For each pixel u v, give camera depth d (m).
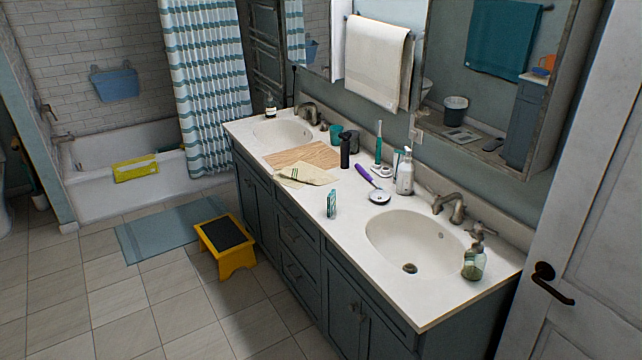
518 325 1.425
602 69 0.966
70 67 3.204
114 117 3.531
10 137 3.221
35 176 3.436
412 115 1.806
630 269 1.043
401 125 1.900
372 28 1.747
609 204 1.042
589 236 1.118
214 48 2.941
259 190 2.336
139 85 3.517
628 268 1.047
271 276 2.588
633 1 0.879
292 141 2.549
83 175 2.909
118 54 3.331
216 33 2.911
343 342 1.881
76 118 3.386
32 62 3.070
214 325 2.281
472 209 1.635
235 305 2.398
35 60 3.073
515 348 1.470
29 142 2.614
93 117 3.448
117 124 3.569
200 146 3.221
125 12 3.225
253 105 3.549
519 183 1.434
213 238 2.571
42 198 3.199
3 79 2.403
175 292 2.494
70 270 2.674
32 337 2.246
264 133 2.531
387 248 1.715
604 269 1.102
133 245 2.861
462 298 1.306
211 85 3.027
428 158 1.804
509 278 1.389
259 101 3.394
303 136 2.477
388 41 1.676
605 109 0.985
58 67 3.165
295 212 1.934
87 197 2.988
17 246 2.889
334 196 1.668
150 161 3.090
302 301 2.212
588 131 1.033
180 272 2.636
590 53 1.121
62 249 2.851
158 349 2.162
